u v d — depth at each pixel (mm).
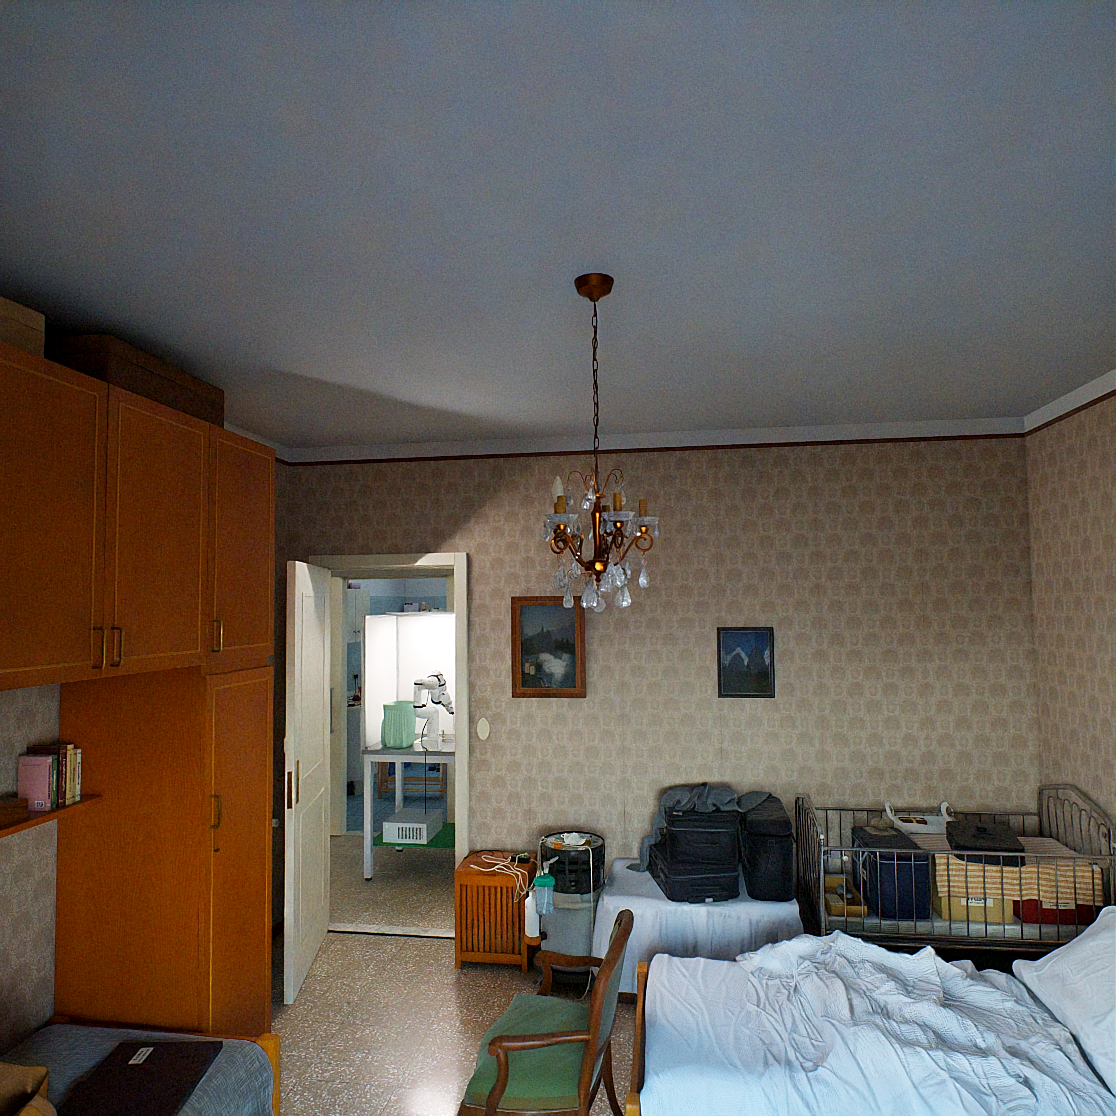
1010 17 1235
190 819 2676
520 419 3901
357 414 3762
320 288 2268
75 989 2709
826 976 2589
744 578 4113
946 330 2674
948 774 3910
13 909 2573
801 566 4072
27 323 2100
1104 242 2021
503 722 4269
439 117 1478
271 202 1781
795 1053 2319
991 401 3638
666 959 2979
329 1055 3135
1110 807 3227
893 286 2296
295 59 1315
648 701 4155
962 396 3544
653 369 3090
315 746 4046
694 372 3136
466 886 4067
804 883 3767
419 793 7524
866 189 1752
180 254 2038
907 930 3285
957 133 1543
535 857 4111
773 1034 2439
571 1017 2615
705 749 4097
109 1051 2428
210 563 2732
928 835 3679
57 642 2038
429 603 10218
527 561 4295
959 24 1249
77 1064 2357
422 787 7772
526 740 4244
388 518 4431
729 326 2617
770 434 4132
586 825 4171
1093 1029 2291
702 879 3515
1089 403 3313
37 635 1974
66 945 2723
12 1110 1825
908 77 1376
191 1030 2636
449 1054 3135
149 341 2699
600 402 3588
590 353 2885
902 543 4002
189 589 2609
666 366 3052
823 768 4003
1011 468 3941
